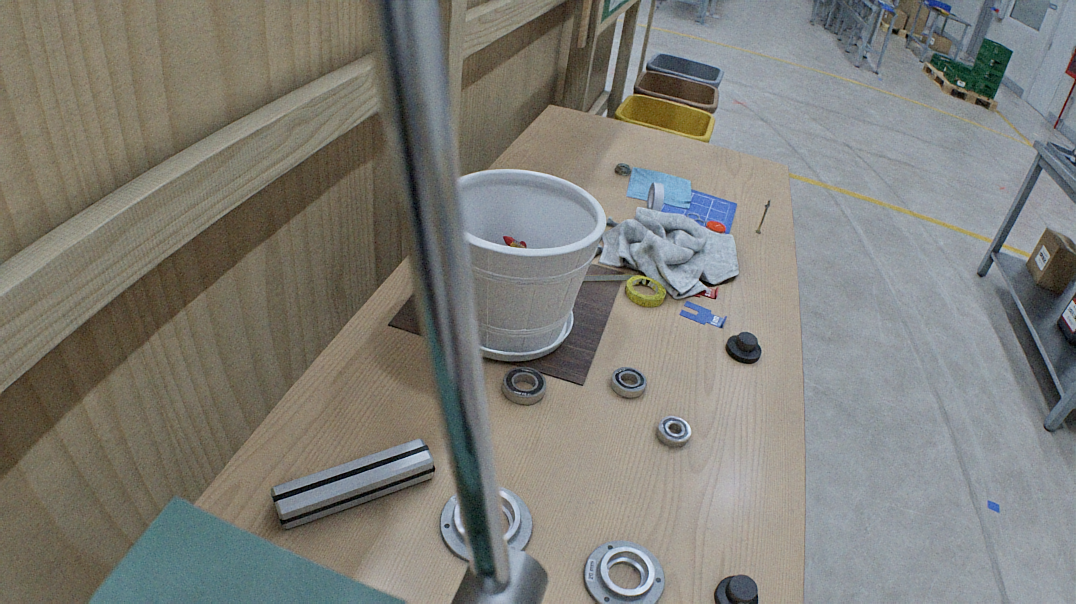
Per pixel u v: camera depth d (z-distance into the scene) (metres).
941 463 2.044
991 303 2.999
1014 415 2.295
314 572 0.233
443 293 0.178
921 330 2.697
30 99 0.479
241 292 0.912
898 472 1.994
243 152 0.756
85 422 0.657
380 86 0.147
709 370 0.973
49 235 0.540
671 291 1.111
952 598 1.604
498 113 1.868
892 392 2.325
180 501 0.247
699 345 1.018
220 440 0.953
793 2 10.975
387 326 0.964
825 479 1.944
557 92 2.522
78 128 0.545
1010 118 6.911
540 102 2.307
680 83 3.128
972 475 2.008
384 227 1.343
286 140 0.838
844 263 3.080
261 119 0.790
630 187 1.430
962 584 1.644
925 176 4.361
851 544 1.748
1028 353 2.674
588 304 1.064
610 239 1.218
